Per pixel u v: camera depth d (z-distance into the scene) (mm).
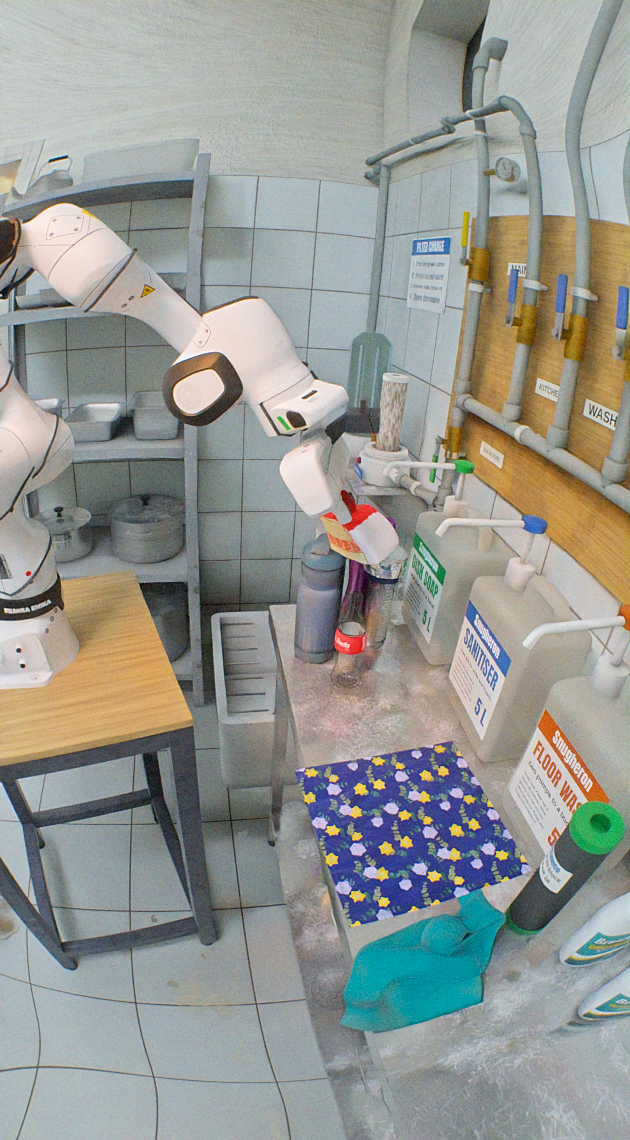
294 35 1028
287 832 1355
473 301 937
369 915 573
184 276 1363
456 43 944
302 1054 927
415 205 1242
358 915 573
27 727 734
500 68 617
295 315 1691
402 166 1270
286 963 1185
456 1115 303
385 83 1156
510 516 979
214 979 1123
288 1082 819
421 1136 291
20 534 716
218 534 2059
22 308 1496
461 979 464
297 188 1456
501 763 793
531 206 670
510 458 944
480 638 786
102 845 1441
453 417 1059
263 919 1297
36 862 1214
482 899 575
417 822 695
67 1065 730
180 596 1908
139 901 1301
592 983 437
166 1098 710
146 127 1200
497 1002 452
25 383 1633
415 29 917
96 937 1061
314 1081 825
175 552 1778
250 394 658
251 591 2212
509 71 597
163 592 1911
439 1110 308
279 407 644
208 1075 814
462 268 1058
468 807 718
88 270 579
